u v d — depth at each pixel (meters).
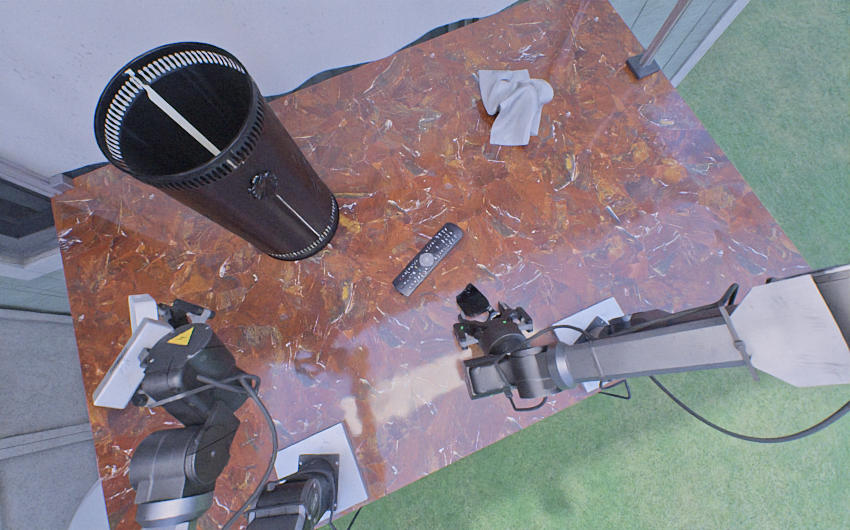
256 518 0.459
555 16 0.858
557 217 0.729
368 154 0.781
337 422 0.645
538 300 0.688
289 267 0.722
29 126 0.674
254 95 0.421
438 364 0.664
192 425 0.337
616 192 0.738
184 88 0.491
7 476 1.173
